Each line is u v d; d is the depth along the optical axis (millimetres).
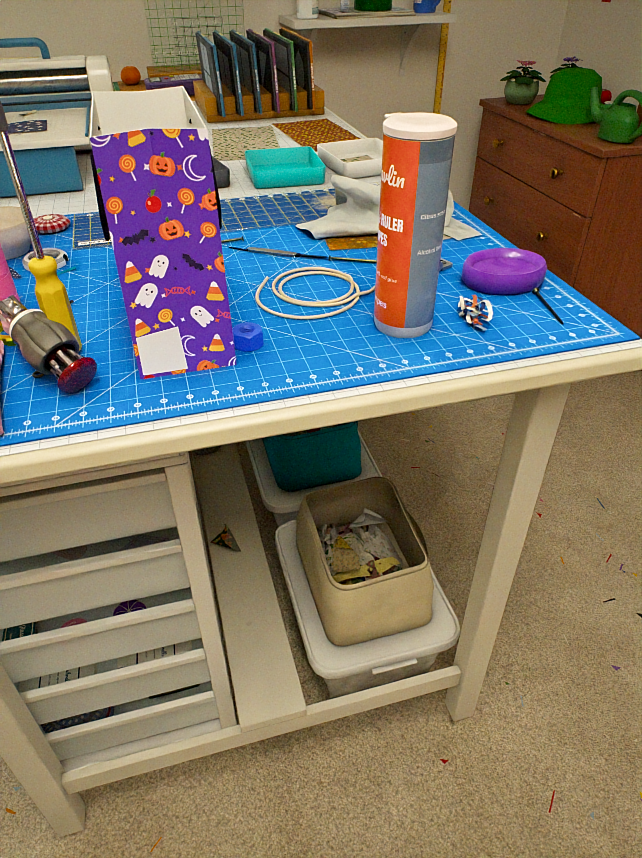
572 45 2369
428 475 1862
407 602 1173
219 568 1344
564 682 1342
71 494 756
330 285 805
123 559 846
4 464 545
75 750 1136
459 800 1161
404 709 1298
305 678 1355
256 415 595
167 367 638
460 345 683
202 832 1124
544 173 2026
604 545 1642
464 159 2616
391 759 1220
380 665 1175
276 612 1255
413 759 1219
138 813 1149
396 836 1115
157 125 669
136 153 520
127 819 1142
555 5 2348
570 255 1970
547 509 1747
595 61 2268
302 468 1495
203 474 1582
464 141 2570
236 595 1288
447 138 573
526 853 1093
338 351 676
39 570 827
